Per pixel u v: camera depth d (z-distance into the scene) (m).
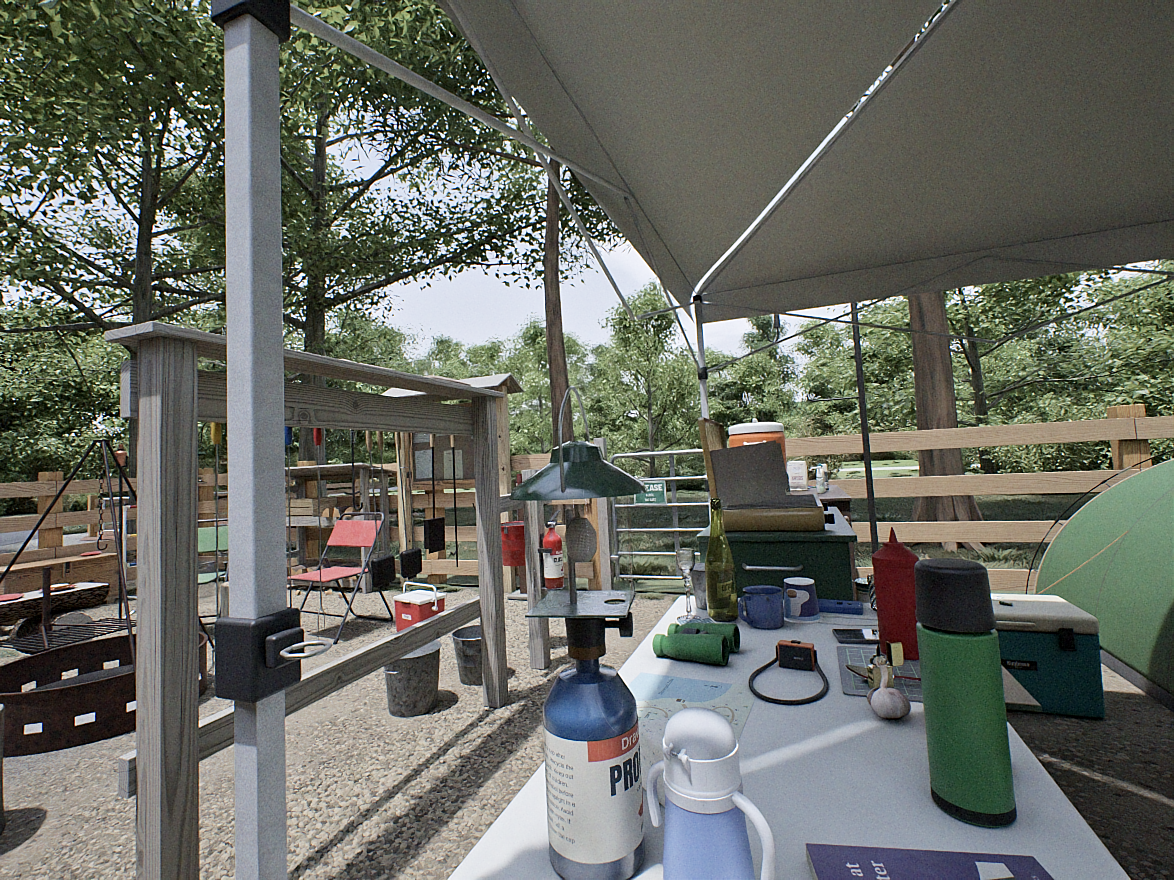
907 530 4.000
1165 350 11.627
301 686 1.723
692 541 7.141
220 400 1.548
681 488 18.743
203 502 6.758
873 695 0.813
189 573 1.351
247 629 0.408
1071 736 2.107
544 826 0.608
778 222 2.325
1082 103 1.784
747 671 1.014
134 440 9.641
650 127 1.478
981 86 1.776
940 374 5.949
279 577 0.437
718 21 1.241
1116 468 3.677
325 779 2.089
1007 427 3.808
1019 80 1.747
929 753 0.616
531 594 3.134
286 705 1.669
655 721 0.693
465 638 3.115
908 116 1.885
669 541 6.962
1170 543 2.493
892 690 0.814
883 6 1.474
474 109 0.782
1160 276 39.896
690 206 1.965
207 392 1.515
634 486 0.543
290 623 0.435
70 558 5.381
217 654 0.418
